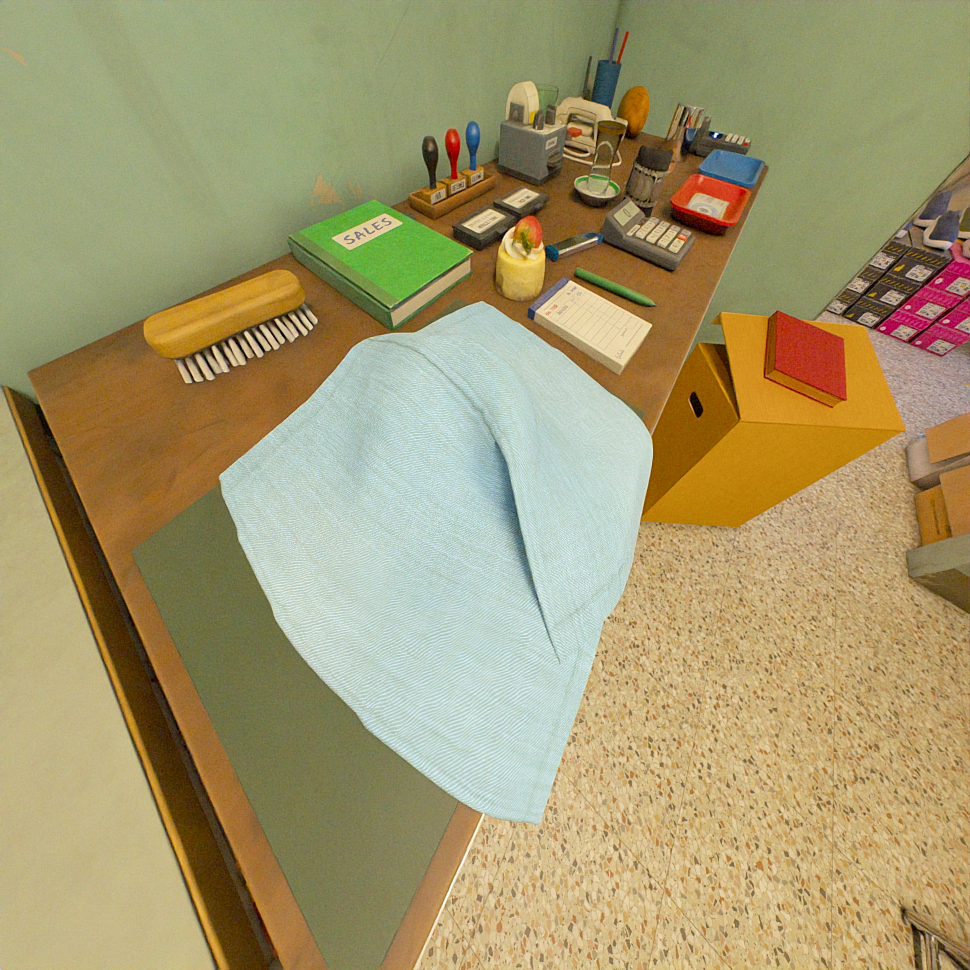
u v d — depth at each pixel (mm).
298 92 346
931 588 1040
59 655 169
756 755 797
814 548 1105
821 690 879
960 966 625
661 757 786
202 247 338
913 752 815
